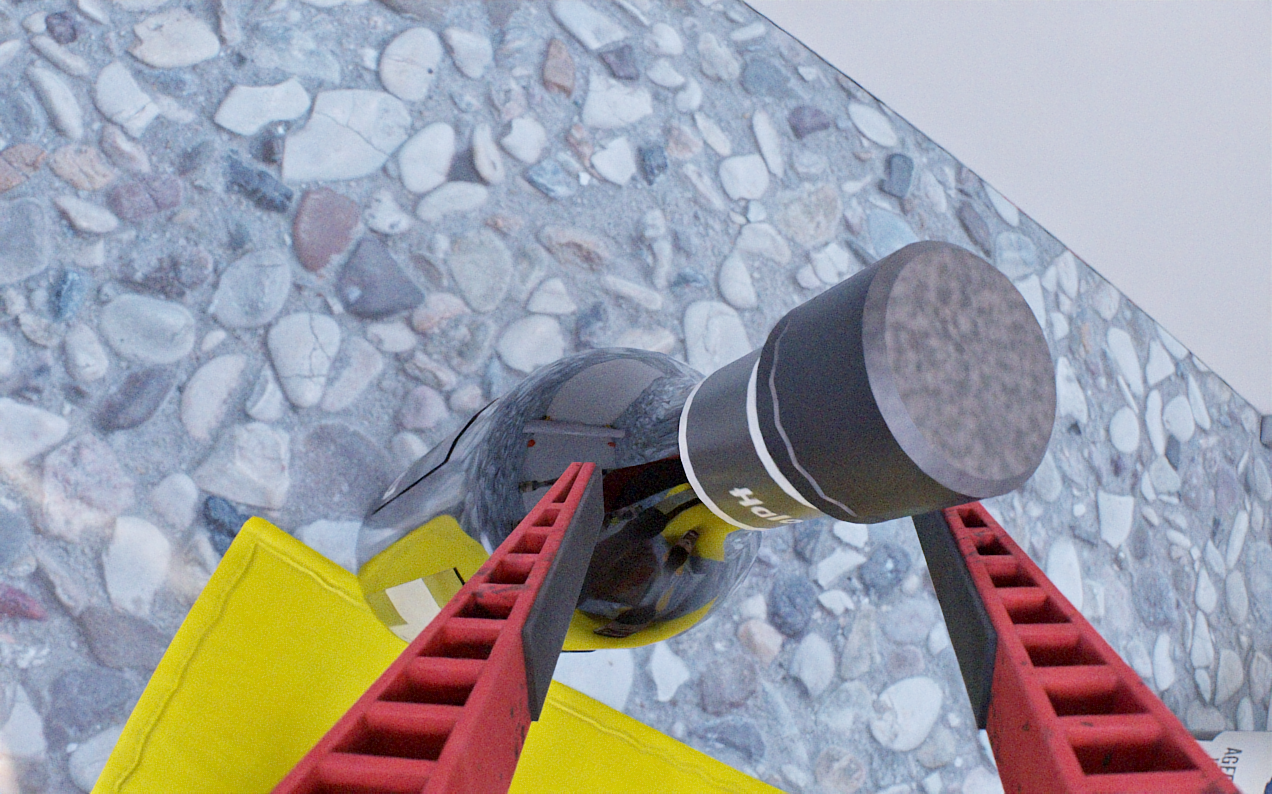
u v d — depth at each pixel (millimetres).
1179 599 462
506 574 123
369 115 333
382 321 317
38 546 256
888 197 433
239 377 293
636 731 320
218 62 313
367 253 321
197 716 263
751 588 353
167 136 300
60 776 243
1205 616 469
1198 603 469
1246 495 511
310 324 306
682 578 167
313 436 299
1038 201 464
